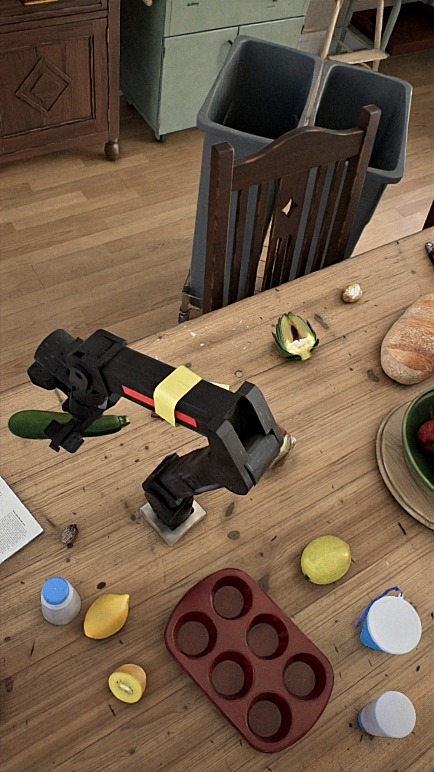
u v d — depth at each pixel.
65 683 0.897
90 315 2.230
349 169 1.364
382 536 1.098
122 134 2.841
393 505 1.136
